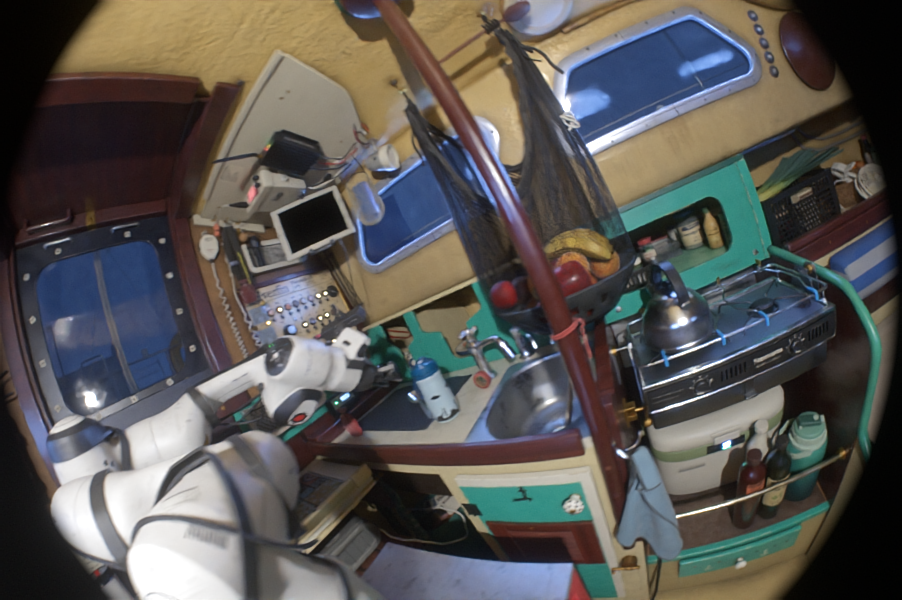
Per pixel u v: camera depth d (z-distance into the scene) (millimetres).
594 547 406
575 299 469
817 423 248
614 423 365
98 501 89
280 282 979
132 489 124
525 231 344
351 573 200
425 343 1083
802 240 352
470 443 490
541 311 507
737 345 366
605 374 421
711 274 575
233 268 821
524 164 477
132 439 237
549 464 438
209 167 610
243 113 502
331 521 529
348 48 480
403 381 1198
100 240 467
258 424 732
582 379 356
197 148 505
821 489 203
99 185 398
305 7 337
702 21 348
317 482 669
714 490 491
